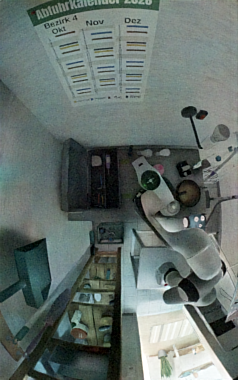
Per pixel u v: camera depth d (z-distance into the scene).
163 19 0.133
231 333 0.472
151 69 0.309
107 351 0.255
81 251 1.129
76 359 0.204
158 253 0.879
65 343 0.280
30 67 0.255
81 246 1.148
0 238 0.302
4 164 0.348
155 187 0.428
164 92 0.409
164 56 0.251
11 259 0.327
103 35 0.195
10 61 0.205
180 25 0.137
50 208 0.665
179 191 0.859
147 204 0.481
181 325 1.334
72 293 0.665
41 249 0.473
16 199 0.407
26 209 0.462
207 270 0.277
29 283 0.301
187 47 0.200
